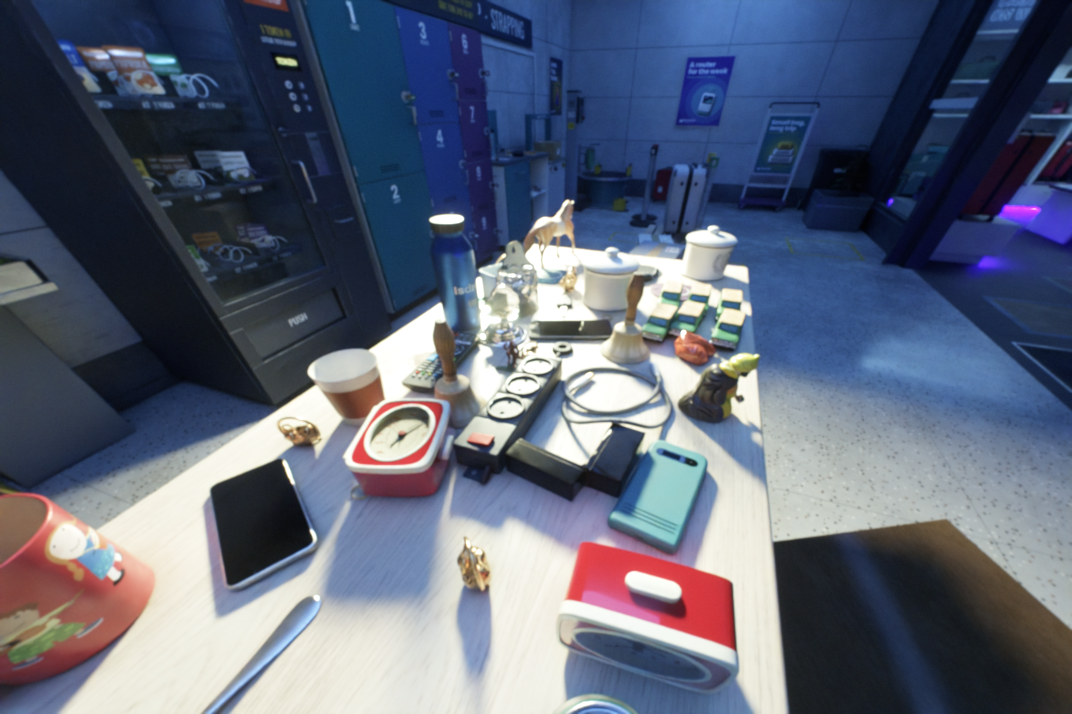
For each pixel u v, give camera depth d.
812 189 5.308
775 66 5.023
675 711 0.269
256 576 0.335
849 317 2.763
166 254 1.369
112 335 1.779
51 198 1.389
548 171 4.565
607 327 0.721
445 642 0.303
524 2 4.240
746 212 5.600
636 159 6.200
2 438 1.391
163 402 1.928
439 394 0.494
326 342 2.014
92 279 1.676
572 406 0.544
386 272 2.402
